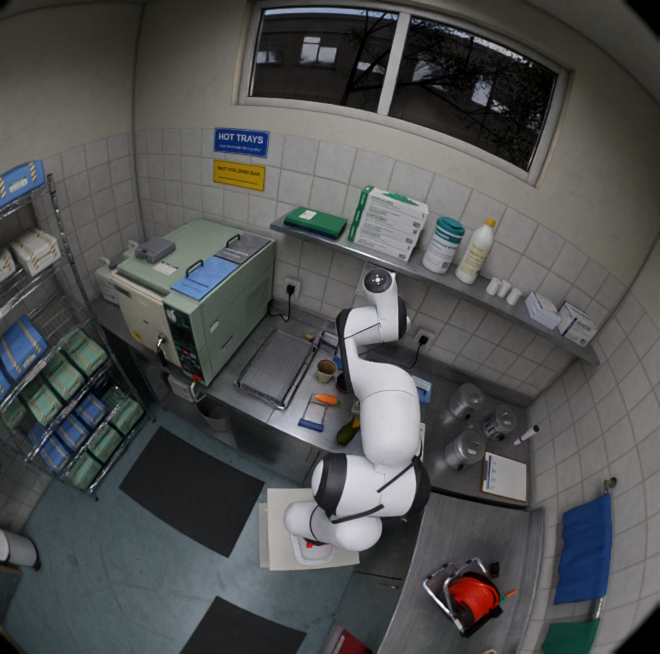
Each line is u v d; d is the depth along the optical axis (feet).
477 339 3.892
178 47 2.424
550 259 2.689
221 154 3.542
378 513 1.241
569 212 2.225
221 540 4.183
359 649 2.425
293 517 1.908
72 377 3.252
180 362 3.503
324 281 4.352
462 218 2.956
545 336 2.632
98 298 4.500
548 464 2.917
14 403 2.479
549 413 3.465
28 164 1.505
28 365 2.293
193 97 3.009
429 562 2.271
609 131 1.292
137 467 4.835
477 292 2.895
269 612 3.181
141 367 4.773
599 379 2.504
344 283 4.242
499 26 1.225
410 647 1.371
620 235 1.925
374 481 1.263
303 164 3.284
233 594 3.352
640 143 1.038
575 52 0.896
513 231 2.746
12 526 2.037
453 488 3.048
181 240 3.709
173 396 6.001
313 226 3.139
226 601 3.189
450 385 4.430
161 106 3.210
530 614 1.211
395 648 1.383
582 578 0.888
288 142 3.144
